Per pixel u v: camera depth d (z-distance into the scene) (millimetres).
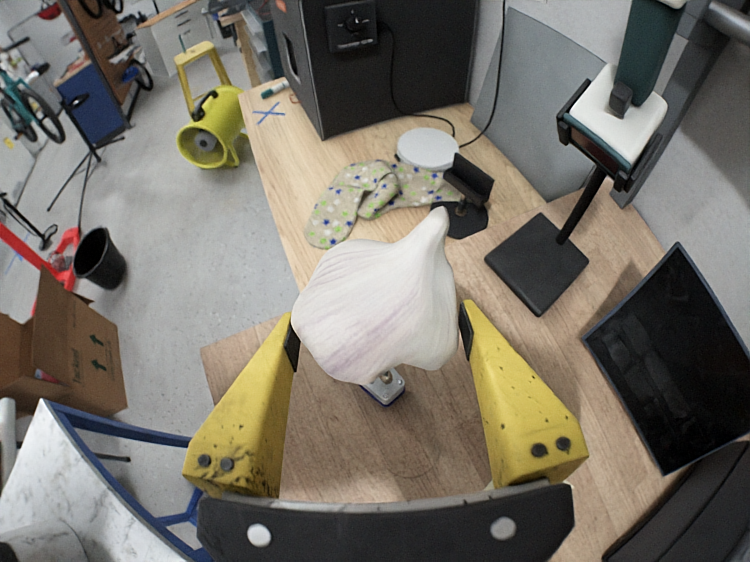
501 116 715
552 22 458
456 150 715
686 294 240
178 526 919
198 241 1615
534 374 97
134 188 1888
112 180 1980
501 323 403
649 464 281
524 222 476
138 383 1243
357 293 113
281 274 1499
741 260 282
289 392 120
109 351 1223
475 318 124
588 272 431
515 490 71
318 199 689
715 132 262
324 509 73
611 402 337
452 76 768
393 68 690
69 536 203
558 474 75
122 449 1072
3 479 363
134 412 1171
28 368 883
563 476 78
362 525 58
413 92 774
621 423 320
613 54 377
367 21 536
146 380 1253
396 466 328
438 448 335
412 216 674
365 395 369
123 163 2069
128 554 216
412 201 683
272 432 96
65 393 829
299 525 58
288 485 317
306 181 734
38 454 262
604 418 328
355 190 671
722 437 189
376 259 117
